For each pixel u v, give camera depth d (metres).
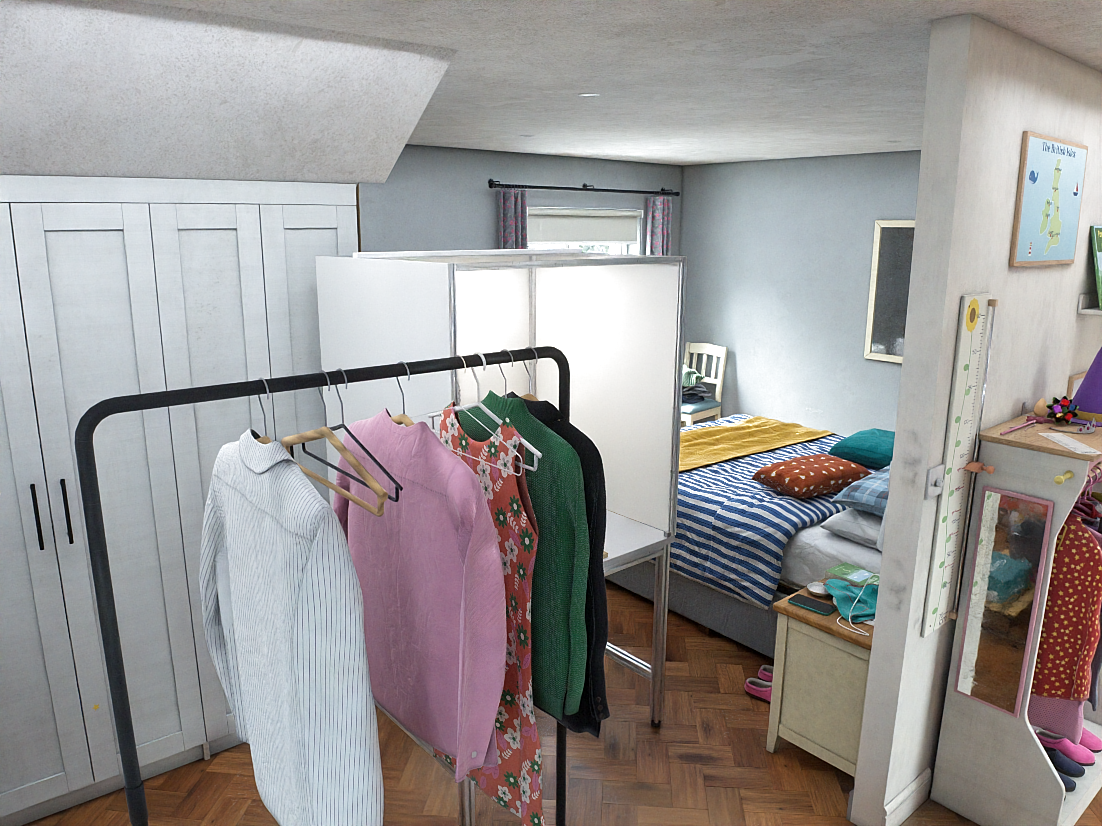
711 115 3.689
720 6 1.872
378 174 2.735
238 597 1.469
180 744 2.663
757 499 3.436
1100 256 2.678
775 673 2.753
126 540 2.452
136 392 2.399
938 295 2.044
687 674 3.325
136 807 1.279
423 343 2.161
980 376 2.229
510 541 1.557
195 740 2.695
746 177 6.134
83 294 2.260
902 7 1.844
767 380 6.250
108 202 2.268
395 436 1.496
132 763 1.265
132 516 2.452
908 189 5.168
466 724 1.363
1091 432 2.287
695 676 3.310
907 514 2.193
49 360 2.226
